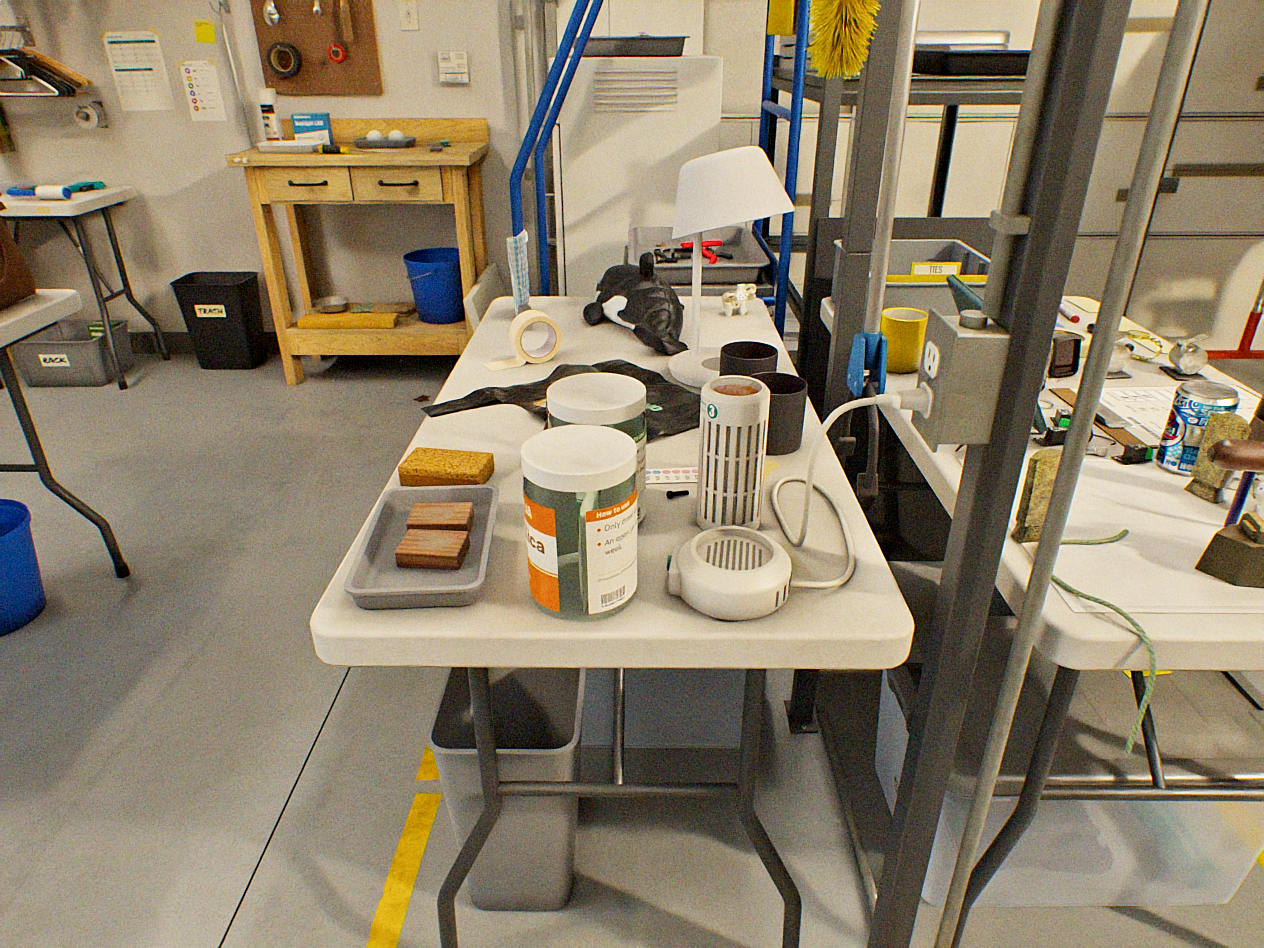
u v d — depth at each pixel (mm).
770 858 1162
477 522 993
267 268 3209
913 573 2202
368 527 934
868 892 1357
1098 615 835
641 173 2318
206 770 1612
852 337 1339
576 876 1404
